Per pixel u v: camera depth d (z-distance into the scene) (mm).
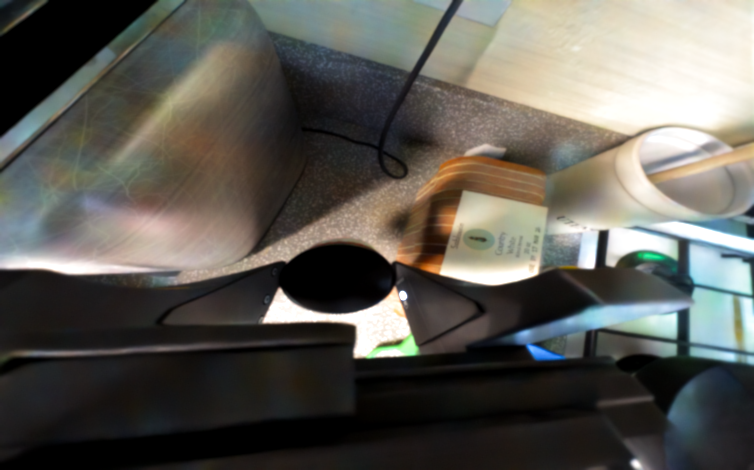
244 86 125
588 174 207
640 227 367
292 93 281
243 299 86
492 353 67
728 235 353
